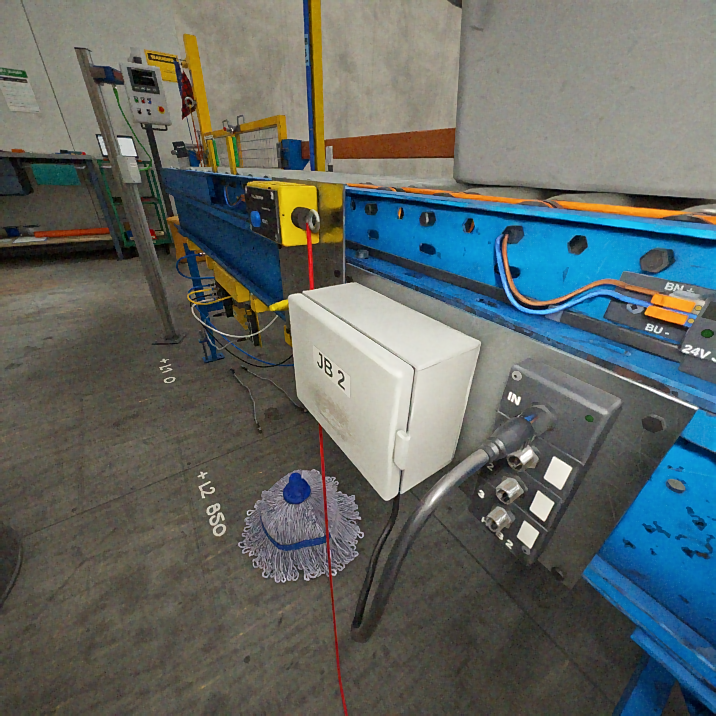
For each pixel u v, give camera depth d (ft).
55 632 2.234
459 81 1.210
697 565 0.642
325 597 2.459
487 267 0.849
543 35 0.950
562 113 0.974
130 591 2.459
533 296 0.769
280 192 1.086
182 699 1.971
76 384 4.706
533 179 1.102
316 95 4.303
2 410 4.180
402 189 1.152
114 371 5.023
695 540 0.633
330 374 0.873
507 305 0.808
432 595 2.489
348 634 2.267
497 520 0.714
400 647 2.213
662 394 0.499
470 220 0.958
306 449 3.741
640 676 1.392
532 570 2.665
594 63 0.879
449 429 0.841
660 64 0.783
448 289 0.905
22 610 2.338
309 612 2.373
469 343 0.734
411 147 3.770
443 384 0.727
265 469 3.479
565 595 2.513
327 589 2.506
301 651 2.181
